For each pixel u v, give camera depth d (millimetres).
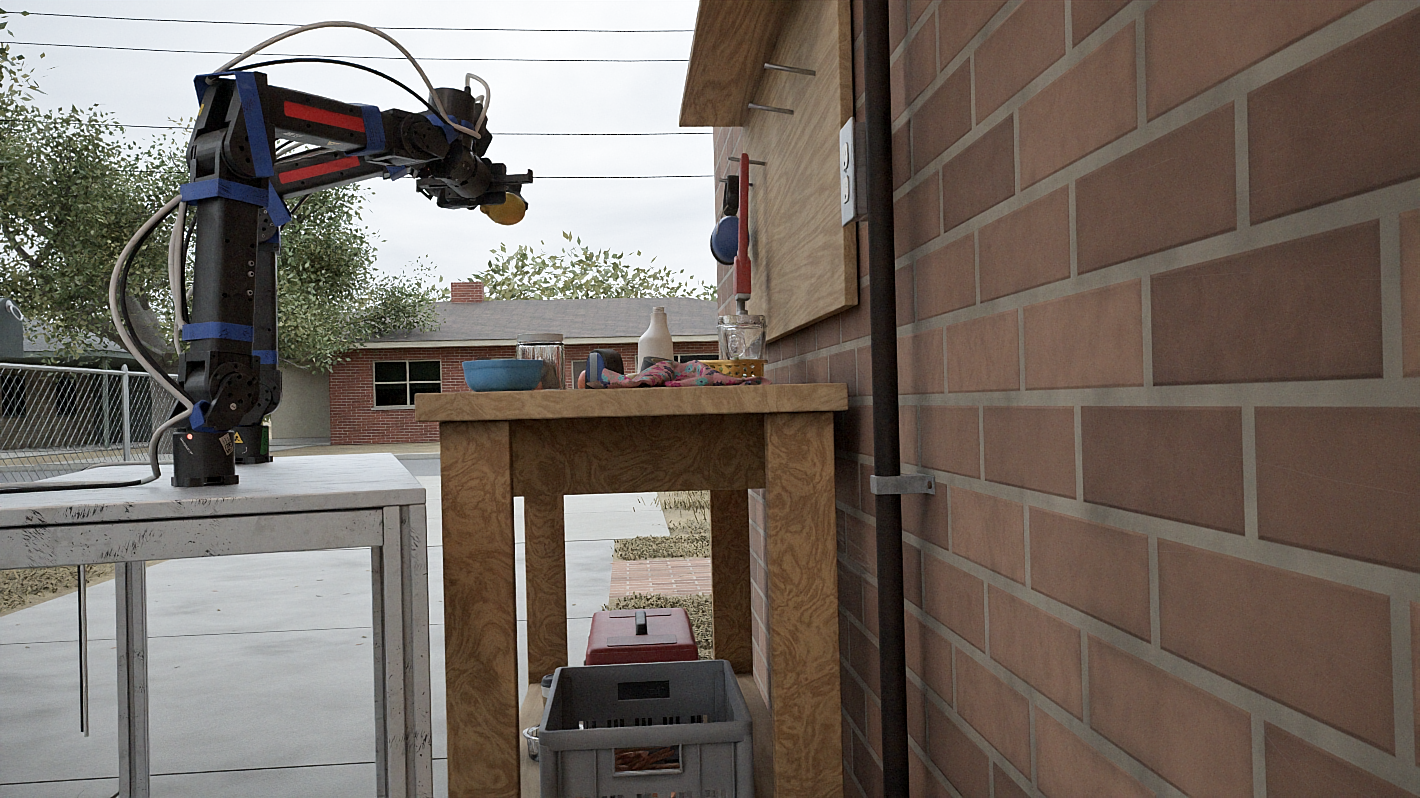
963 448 1043
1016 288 891
